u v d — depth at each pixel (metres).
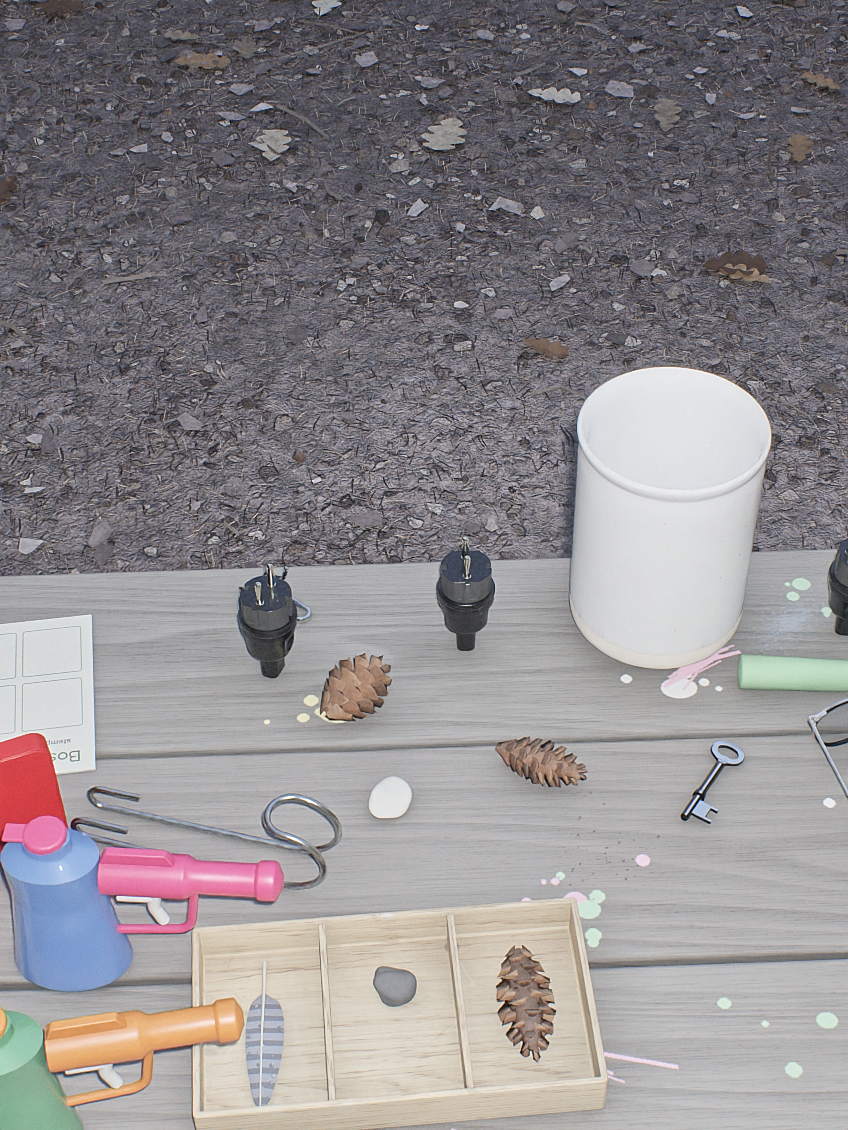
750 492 1.262
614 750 1.316
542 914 1.195
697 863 1.247
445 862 1.249
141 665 1.376
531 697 1.351
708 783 1.285
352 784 1.296
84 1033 1.037
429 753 1.315
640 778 1.298
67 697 1.350
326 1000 1.141
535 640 1.390
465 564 1.315
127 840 1.264
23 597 1.425
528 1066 1.136
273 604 1.308
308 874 1.243
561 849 1.256
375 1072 1.134
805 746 1.317
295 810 1.281
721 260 2.509
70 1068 1.042
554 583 1.431
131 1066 1.145
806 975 1.186
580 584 1.347
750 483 1.257
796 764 1.305
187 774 1.303
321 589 1.429
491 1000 1.169
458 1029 1.145
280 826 1.271
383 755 1.314
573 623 1.402
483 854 1.254
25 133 2.745
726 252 2.518
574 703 1.347
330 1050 1.117
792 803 1.282
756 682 1.341
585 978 1.148
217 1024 1.047
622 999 1.175
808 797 1.285
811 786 1.292
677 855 1.252
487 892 1.232
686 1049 1.150
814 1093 1.128
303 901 1.228
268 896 1.116
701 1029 1.160
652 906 1.223
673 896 1.229
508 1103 1.106
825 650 1.381
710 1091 1.130
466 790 1.292
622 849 1.256
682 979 1.185
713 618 1.329
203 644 1.390
